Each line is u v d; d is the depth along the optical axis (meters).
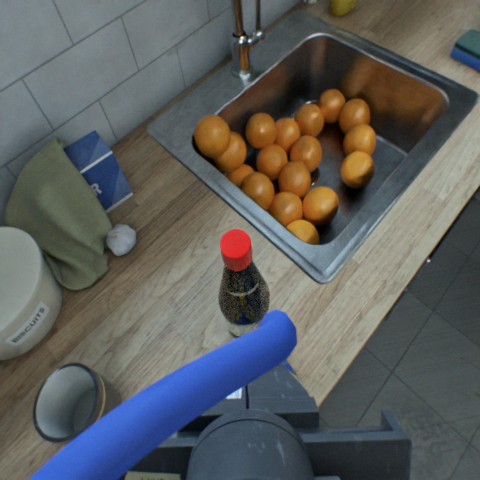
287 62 0.875
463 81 0.761
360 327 0.528
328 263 0.581
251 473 0.123
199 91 0.823
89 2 0.585
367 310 0.540
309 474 0.138
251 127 0.835
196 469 0.138
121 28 0.646
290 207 0.764
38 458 0.483
